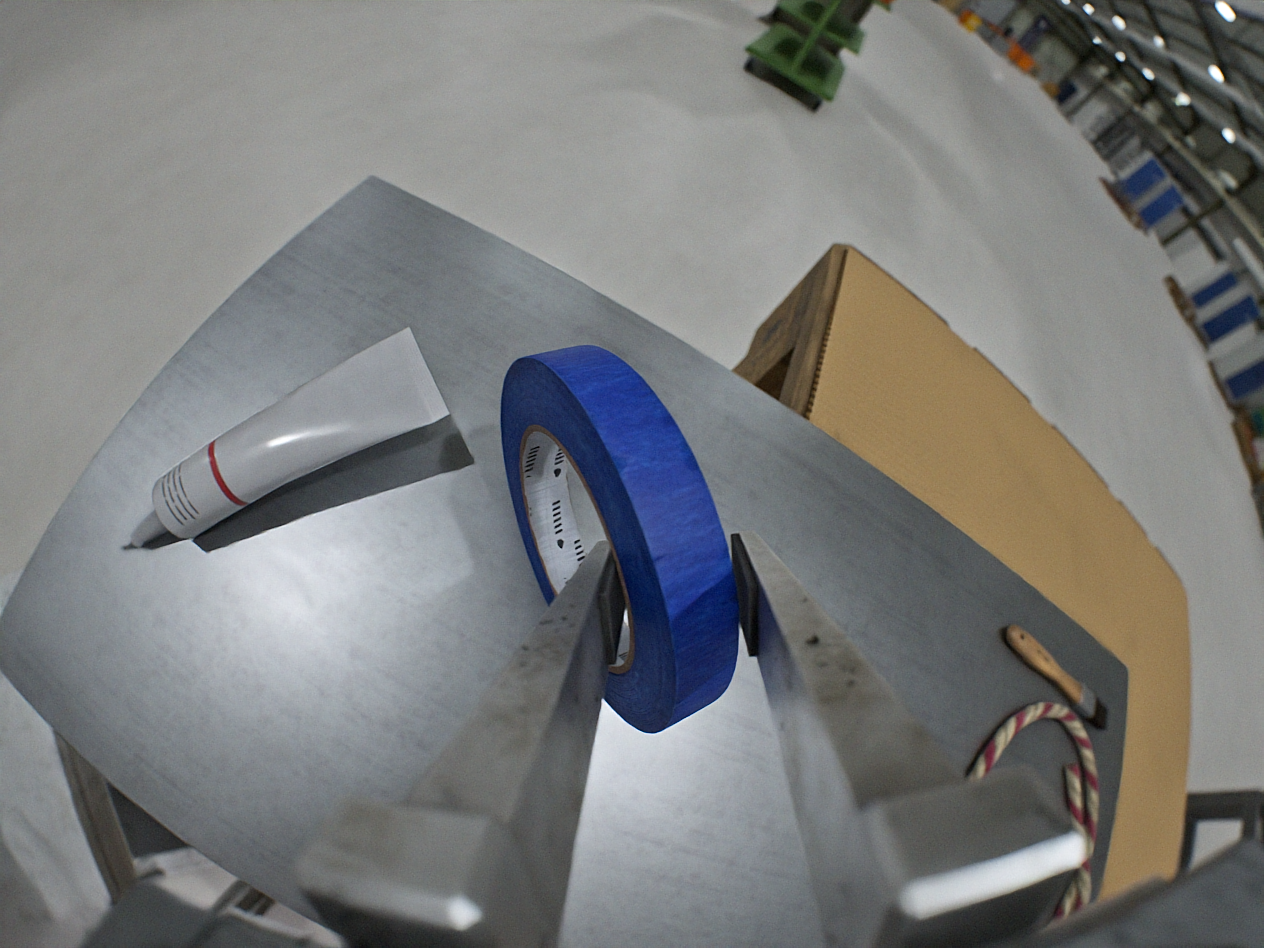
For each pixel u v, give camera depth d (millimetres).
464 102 1550
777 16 3119
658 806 189
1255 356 6474
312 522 183
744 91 2305
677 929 169
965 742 253
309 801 146
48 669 116
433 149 1413
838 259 393
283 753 149
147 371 885
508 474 197
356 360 178
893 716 51
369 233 239
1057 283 3184
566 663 72
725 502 253
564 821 59
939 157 3139
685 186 1741
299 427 161
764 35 2466
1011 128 5747
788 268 1757
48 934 129
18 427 697
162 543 156
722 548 108
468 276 249
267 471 156
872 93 3208
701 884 181
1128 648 373
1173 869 307
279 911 631
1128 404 2993
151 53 1164
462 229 259
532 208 1446
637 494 102
